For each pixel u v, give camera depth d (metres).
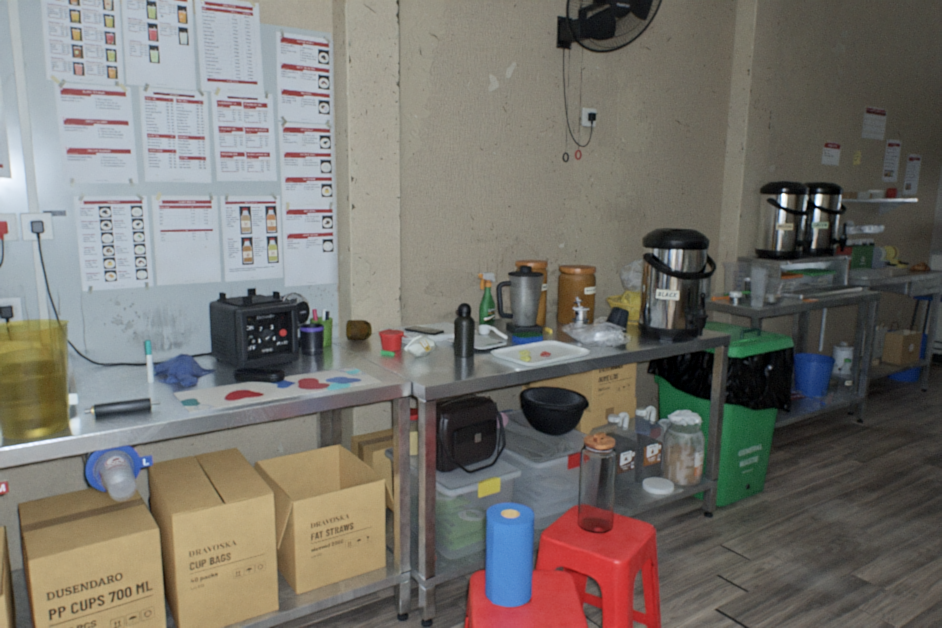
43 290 2.249
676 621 2.278
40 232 2.185
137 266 2.401
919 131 5.208
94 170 2.284
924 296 5.278
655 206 3.775
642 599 2.397
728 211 4.046
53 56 2.174
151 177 2.380
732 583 2.509
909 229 5.358
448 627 2.234
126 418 1.766
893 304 5.411
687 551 2.717
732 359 2.907
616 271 3.688
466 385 2.157
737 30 3.891
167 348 2.499
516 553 1.563
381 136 2.700
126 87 2.296
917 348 4.818
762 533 2.864
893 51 4.833
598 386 2.827
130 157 2.336
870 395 4.799
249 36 2.483
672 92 3.708
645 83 3.589
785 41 4.161
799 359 4.171
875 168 4.947
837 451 3.768
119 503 1.961
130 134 2.325
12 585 1.988
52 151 2.212
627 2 2.868
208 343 2.576
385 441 2.706
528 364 2.310
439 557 2.327
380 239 2.768
